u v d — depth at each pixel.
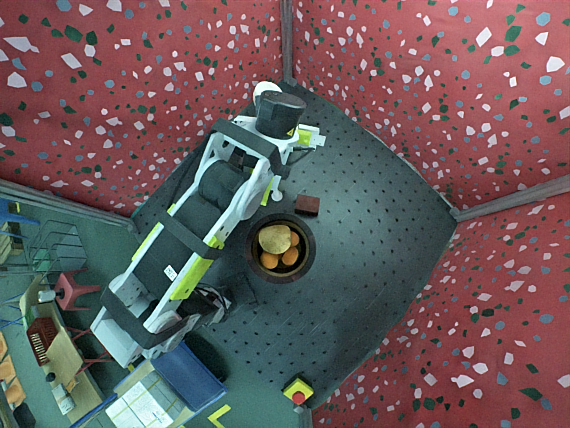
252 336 0.547
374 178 0.680
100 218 0.479
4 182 0.206
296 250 0.525
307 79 0.735
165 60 0.369
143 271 0.172
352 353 0.530
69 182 0.355
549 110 0.214
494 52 0.233
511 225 0.375
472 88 0.323
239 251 0.617
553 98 0.197
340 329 0.553
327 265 0.606
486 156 0.404
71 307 1.013
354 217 0.644
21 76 0.162
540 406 0.115
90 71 0.254
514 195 0.381
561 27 0.133
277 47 0.624
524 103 0.247
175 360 0.960
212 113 0.654
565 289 0.174
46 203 0.301
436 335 0.378
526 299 0.231
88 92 0.277
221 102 0.641
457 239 0.593
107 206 0.519
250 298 0.570
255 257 0.501
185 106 0.528
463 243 0.544
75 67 0.226
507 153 0.348
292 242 0.517
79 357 0.727
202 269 0.199
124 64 0.299
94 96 0.294
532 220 0.313
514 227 0.362
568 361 0.119
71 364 0.708
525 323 0.204
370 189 0.669
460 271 0.460
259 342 0.543
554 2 0.120
